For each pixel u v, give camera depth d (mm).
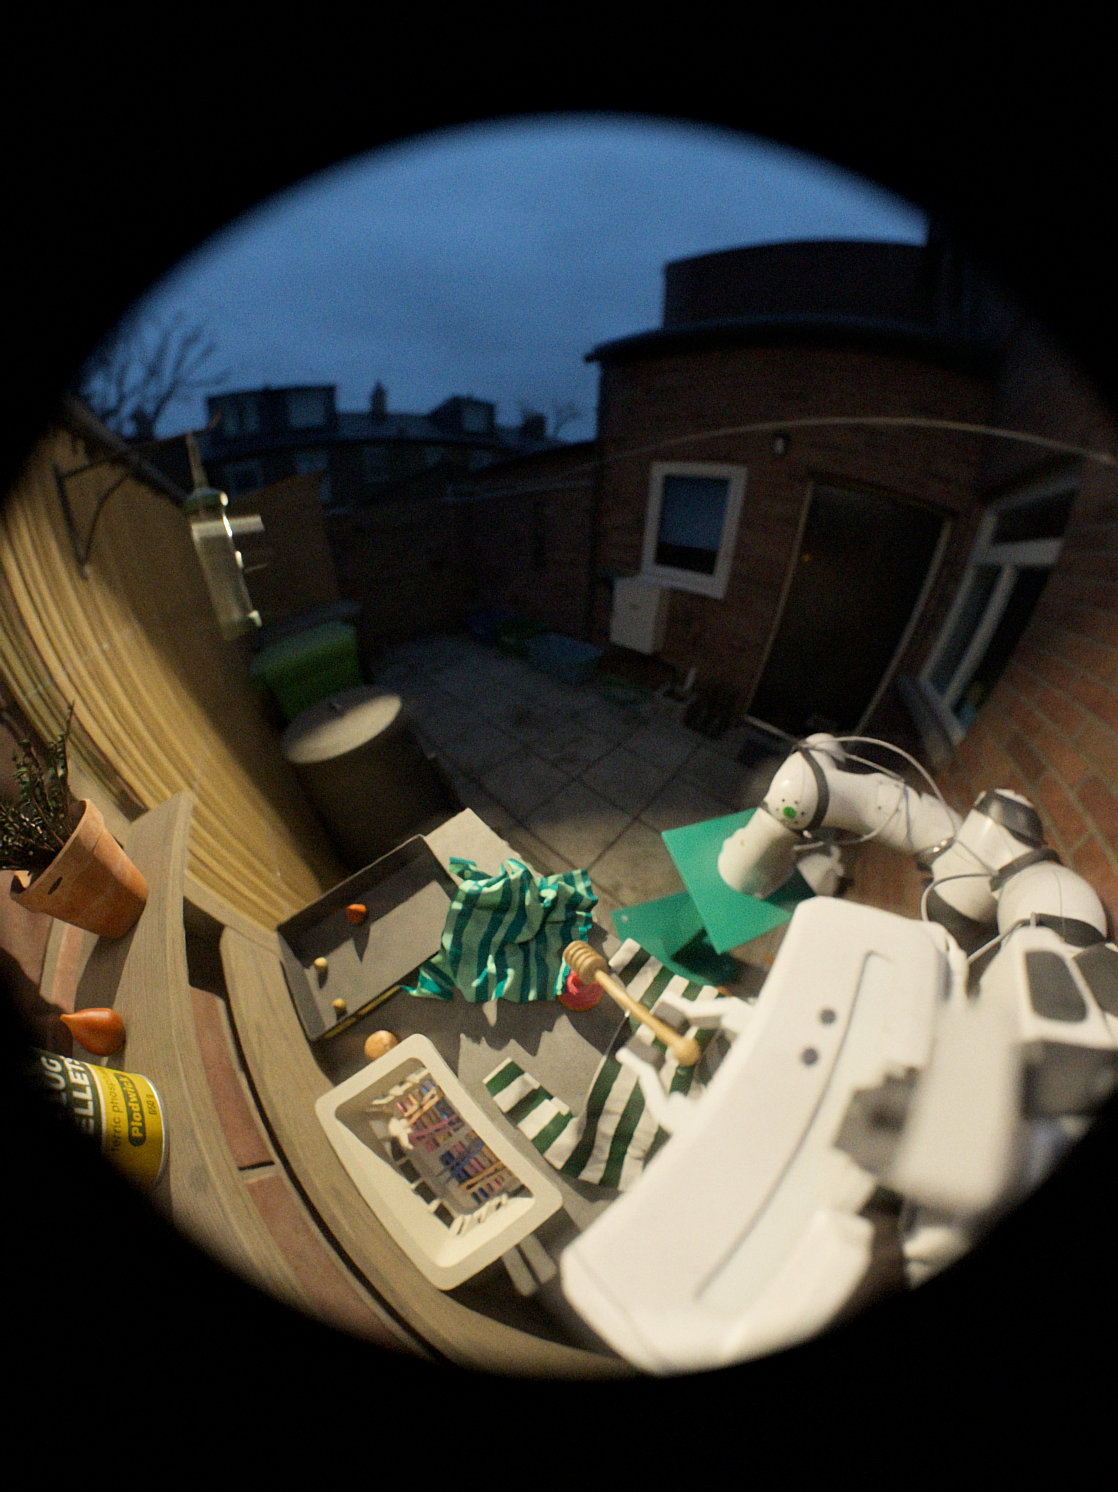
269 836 587
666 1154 55
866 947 91
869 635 1527
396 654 3422
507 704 2543
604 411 1705
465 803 1693
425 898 445
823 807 395
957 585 899
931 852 287
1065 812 199
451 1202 121
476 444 9491
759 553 1691
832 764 444
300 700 1070
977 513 647
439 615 3741
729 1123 58
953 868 240
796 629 1866
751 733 2380
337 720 887
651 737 2271
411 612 3432
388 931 390
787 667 2038
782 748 2241
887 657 1496
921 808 318
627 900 1299
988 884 186
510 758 2017
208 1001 150
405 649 3548
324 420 5477
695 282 1517
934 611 1082
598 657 2834
